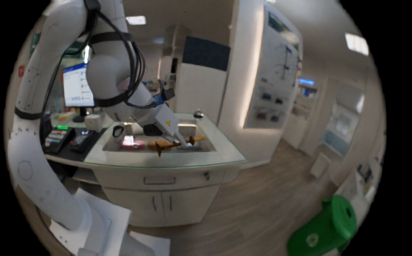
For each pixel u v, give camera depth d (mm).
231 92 1108
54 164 256
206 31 3267
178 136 361
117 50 142
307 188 1263
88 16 51
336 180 1117
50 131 307
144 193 467
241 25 778
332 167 1773
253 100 1113
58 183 76
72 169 351
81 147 336
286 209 984
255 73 1066
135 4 1376
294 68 1049
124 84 222
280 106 1270
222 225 893
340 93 1762
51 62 63
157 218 636
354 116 1687
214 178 529
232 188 1386
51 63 65
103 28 94
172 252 581
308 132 2475
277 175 1648
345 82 947
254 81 1109
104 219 168
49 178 56
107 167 337
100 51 125
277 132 1639
